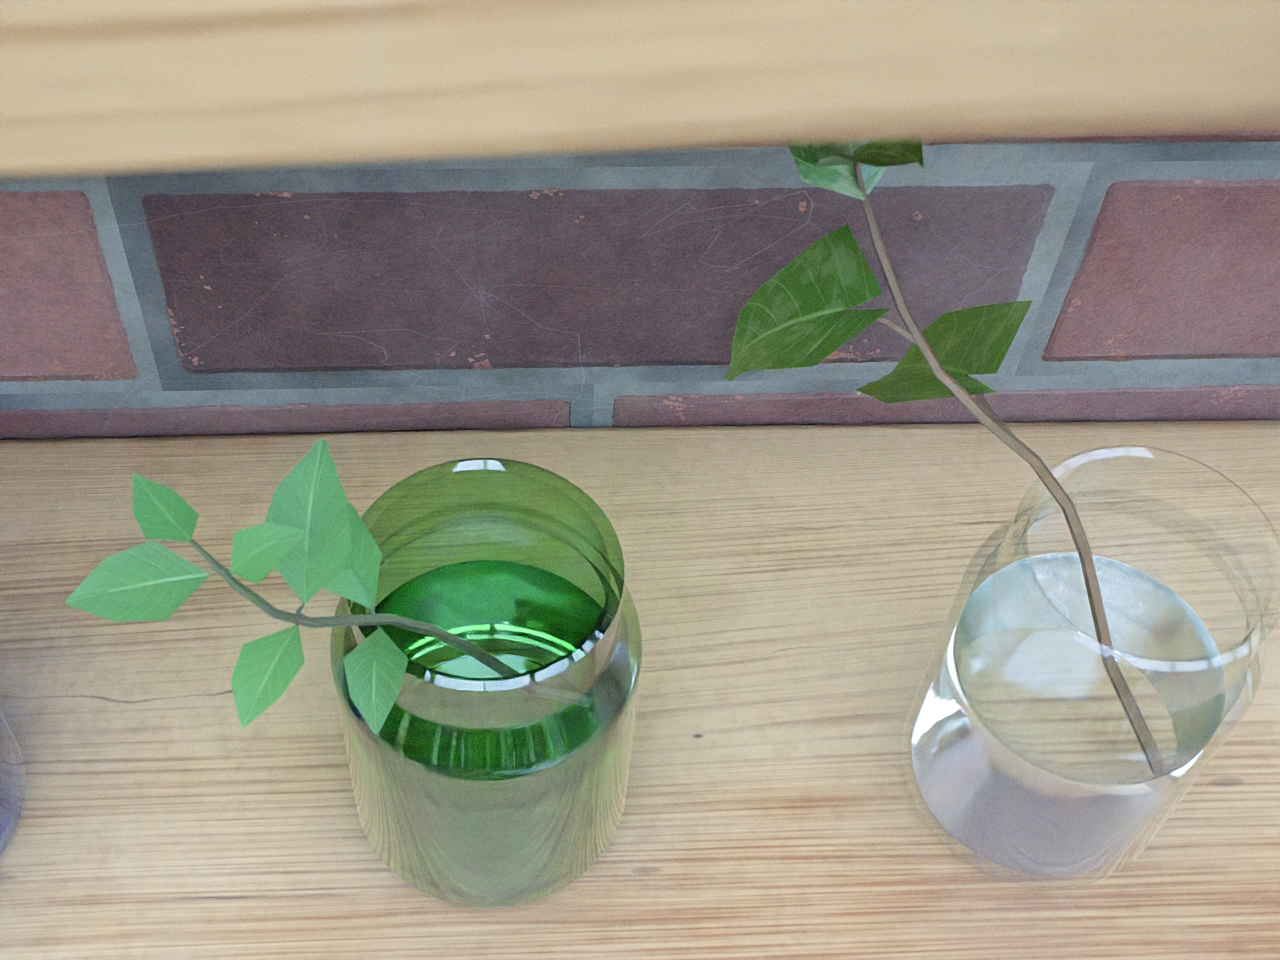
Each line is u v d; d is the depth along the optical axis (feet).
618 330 1.432
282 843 1.311
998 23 0.380
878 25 0.378
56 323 1.390
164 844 1.307
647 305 1.408
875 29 0.379
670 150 1.267
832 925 1.292
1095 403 1.549
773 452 1.520
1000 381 1.515
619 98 0.392
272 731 1.360
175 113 0.389
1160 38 0.385
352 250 1.337
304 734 1.360
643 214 1.321
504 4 0.368
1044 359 1.493
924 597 1.447
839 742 1.373
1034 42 0.384
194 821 1.318
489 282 1.375
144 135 0.394
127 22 0.367
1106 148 1.288
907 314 1.058
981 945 1.288
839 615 1.435
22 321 1.386
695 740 1.369
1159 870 1.326
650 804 1.339
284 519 0.944
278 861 1.303
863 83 0.392
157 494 0.831
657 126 0.401
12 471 1.480
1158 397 1.546
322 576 0.947
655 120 0.398
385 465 1.497
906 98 0.396
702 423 1.544
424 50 0.378
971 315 1.177
